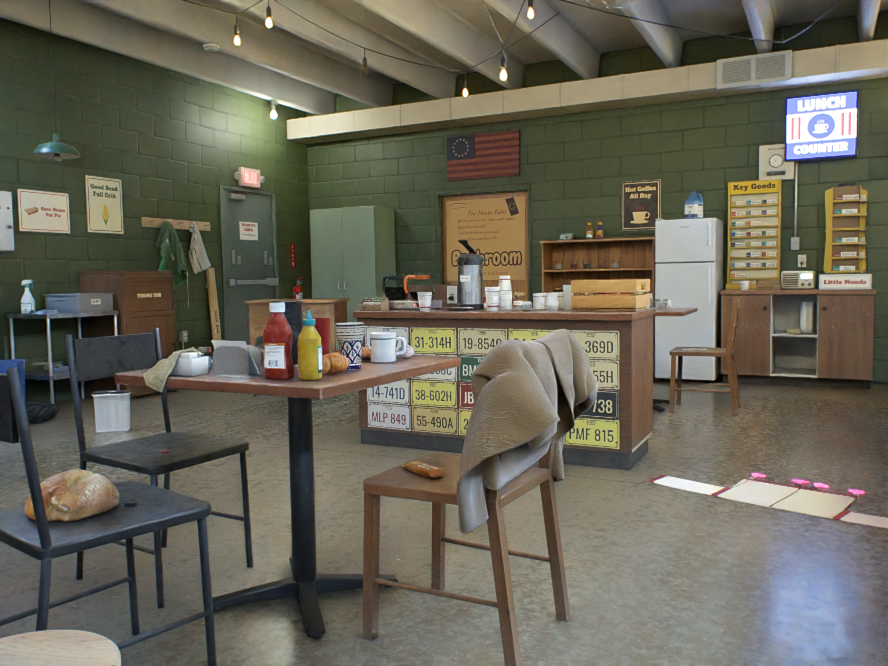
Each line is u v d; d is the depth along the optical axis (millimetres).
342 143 9279
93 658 1142
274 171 8969
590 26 6944
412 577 2566
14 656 1155
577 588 2454
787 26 6998
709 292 6800
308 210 9571
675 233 6953
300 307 2324
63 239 6504
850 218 6536
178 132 7635
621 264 7832
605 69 7778
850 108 6740
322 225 8936
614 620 2223
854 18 6754
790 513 3184
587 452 4023
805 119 6906
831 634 2116
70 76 6539
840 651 2021
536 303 4394
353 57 6775
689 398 6163
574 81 7526
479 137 8439
